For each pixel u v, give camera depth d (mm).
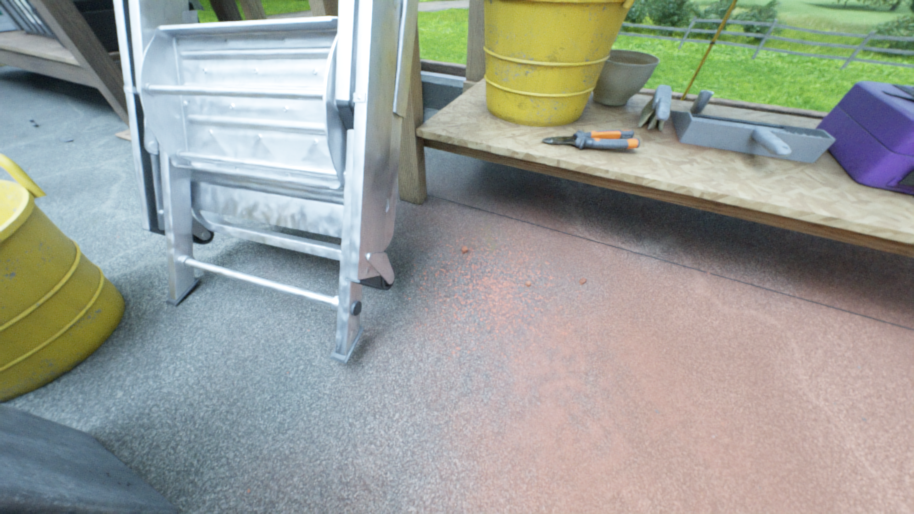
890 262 715
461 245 738
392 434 448
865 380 512
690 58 12557
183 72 525
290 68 455
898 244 496
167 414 463
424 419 462
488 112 768
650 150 628
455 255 713
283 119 479
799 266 703
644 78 741
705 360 535
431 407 475
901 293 650
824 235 531
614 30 588
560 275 672
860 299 637
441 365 523
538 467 421
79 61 962
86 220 791
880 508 393
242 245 729
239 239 744
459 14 20581
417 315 594
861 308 621
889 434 455
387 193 479
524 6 546
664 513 387
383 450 433
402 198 862
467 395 488
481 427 455
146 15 483
